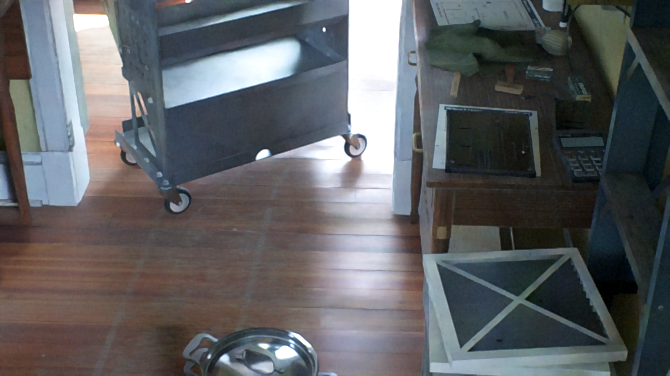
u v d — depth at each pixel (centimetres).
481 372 170.2
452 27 257.0
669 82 155.4
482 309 180.4
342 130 340.3
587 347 170.0
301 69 329.4
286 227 315.4
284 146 329.6
